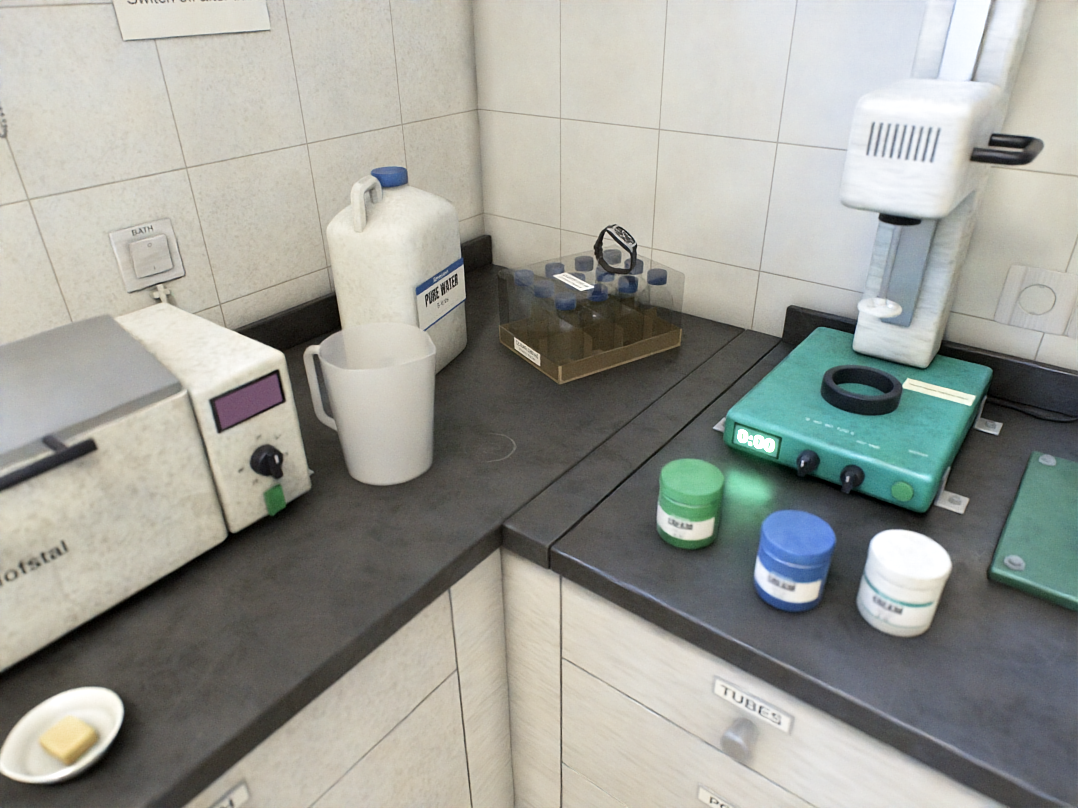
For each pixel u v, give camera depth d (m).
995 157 0.724
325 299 1.239
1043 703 0.608
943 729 0.589
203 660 0.660
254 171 1.098
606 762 0.920
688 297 1.307
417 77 1.286
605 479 0.886
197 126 1.012
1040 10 0.862
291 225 1.174
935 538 0.786
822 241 1.124
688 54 1.133
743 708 0.725
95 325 0.709
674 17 1.124
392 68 1.239
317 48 1.120
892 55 0.970
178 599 0.725
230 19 1.002
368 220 0.995
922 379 0.963
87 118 0.905
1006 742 0.578
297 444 0.815
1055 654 0.651
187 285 1.068
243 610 0.711
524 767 1.058
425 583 0.741
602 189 1.326
